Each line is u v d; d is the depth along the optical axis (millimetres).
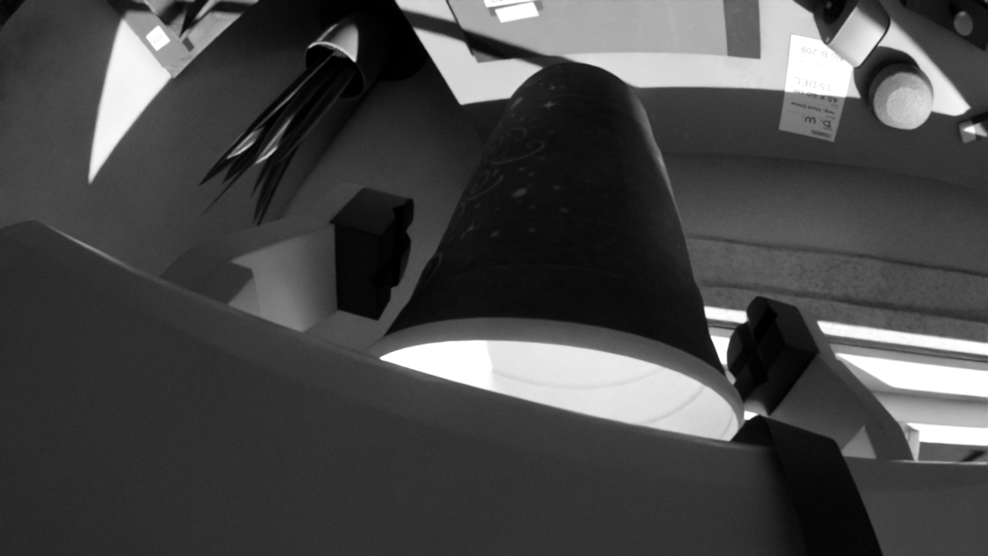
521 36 433
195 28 520
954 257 291
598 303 61
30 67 406
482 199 91
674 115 450
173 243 767
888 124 281
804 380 66
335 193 77
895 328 290
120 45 572
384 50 766
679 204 523
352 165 955
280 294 66
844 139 348
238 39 807
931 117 250
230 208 876
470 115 589
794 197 447
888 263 333
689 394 94
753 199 475
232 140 853
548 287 64
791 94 346
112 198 634
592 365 127
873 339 315
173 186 750
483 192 93
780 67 330
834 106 325
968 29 133
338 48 688
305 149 1025
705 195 511
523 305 61
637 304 63
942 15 158
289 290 67
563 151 92
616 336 55
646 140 107
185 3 475
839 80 299
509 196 86
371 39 726
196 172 792
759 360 75
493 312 61
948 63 193
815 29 274
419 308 72
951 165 267
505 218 81
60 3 416
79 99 526
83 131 551
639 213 82
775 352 68
